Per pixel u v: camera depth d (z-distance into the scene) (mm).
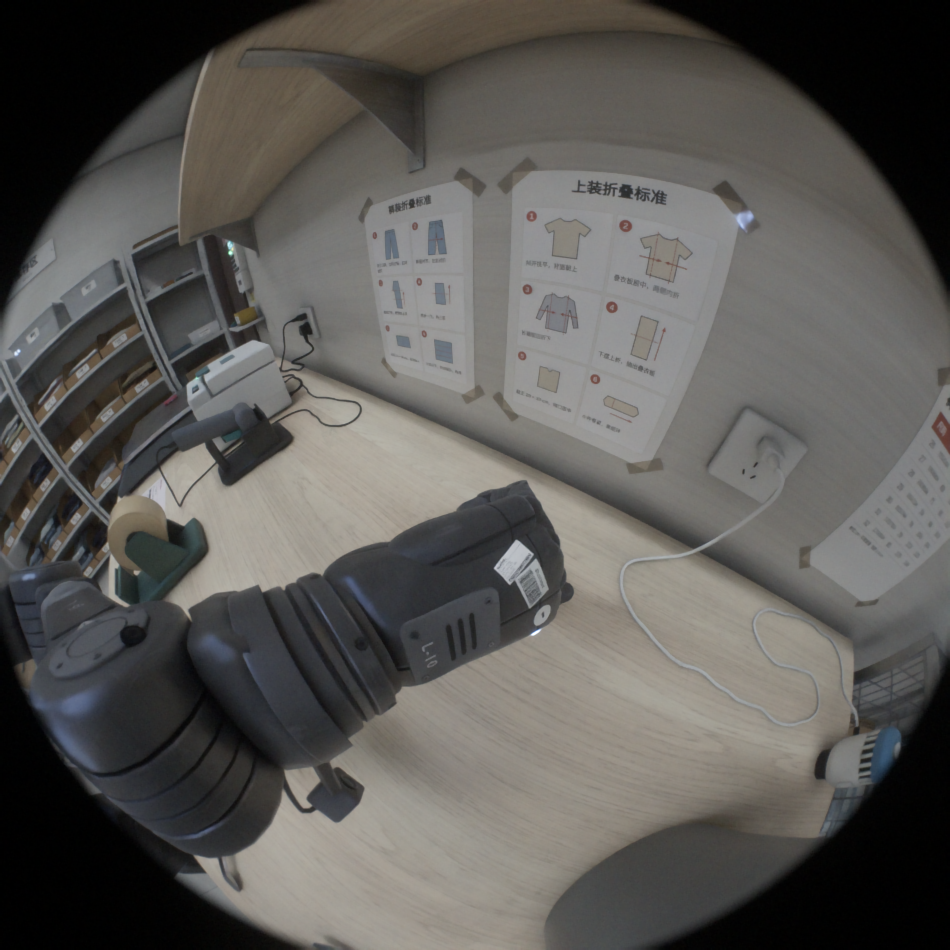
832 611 154
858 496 104
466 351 348
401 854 75
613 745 149
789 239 65
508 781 135
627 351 226
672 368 206
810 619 173
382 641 75
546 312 251
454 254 258
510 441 408
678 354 195
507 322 286
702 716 146
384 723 170
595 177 129
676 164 84
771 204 57
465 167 172
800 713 94
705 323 161
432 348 380
